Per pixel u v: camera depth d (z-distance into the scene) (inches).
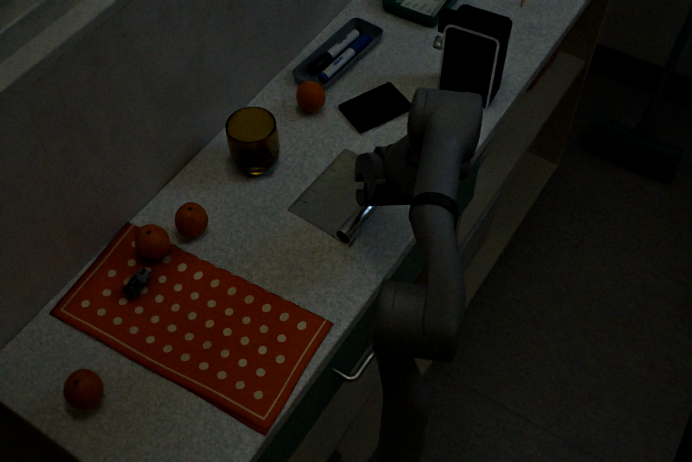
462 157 29.56
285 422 39.77
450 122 29.61
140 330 41.11
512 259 85.07
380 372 27.56
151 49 40.55
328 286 42.67
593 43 73.66
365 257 43.76
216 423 38.11
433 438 73.26
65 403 38.88
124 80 39.82
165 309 41.89
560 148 85.88
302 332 40.84
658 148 88.18
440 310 25.53
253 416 38.15
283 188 46.84
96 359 40.30
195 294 42.41
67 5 36.13
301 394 39.43
